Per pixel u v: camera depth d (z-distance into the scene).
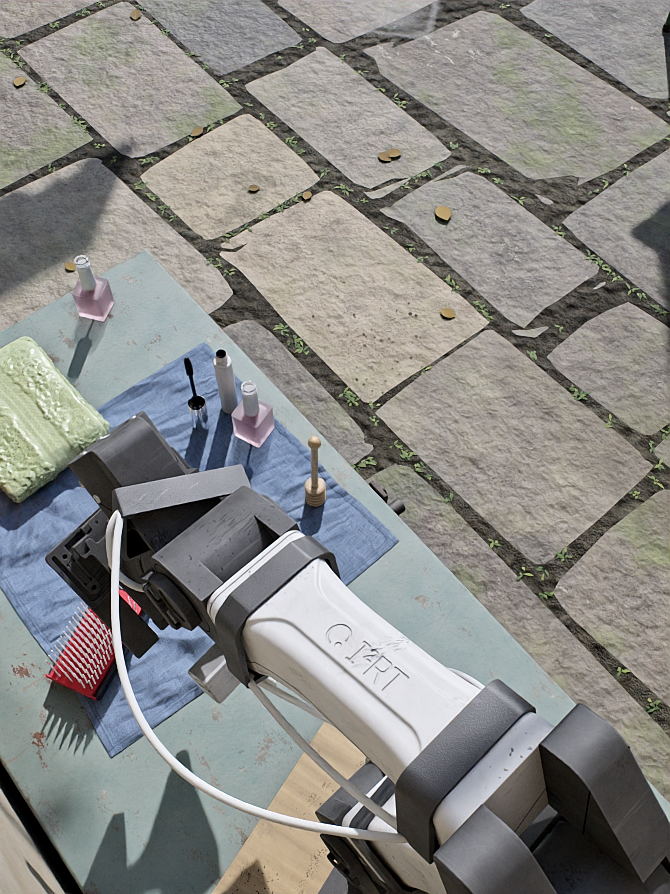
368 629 0.472
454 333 2.233
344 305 2.277
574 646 1.853
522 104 2.625
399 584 0.921
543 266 2.333
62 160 2.532
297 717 0.858
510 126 2.581
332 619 0.478
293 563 0.505
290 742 0.847
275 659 0.491
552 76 2.682
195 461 0.990
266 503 0.542
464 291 2.296
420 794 0.405
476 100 2.634
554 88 2.657
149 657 0.885
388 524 0.953
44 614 0.908
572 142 2.549
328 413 2.125
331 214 2.424
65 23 2.821
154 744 0.486
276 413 1.020
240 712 0.860
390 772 0.453
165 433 1.007
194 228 2.405
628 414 2.117
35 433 0.974
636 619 1.878
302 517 0.957
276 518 0.533
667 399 2.136
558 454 2.067
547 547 1.958
